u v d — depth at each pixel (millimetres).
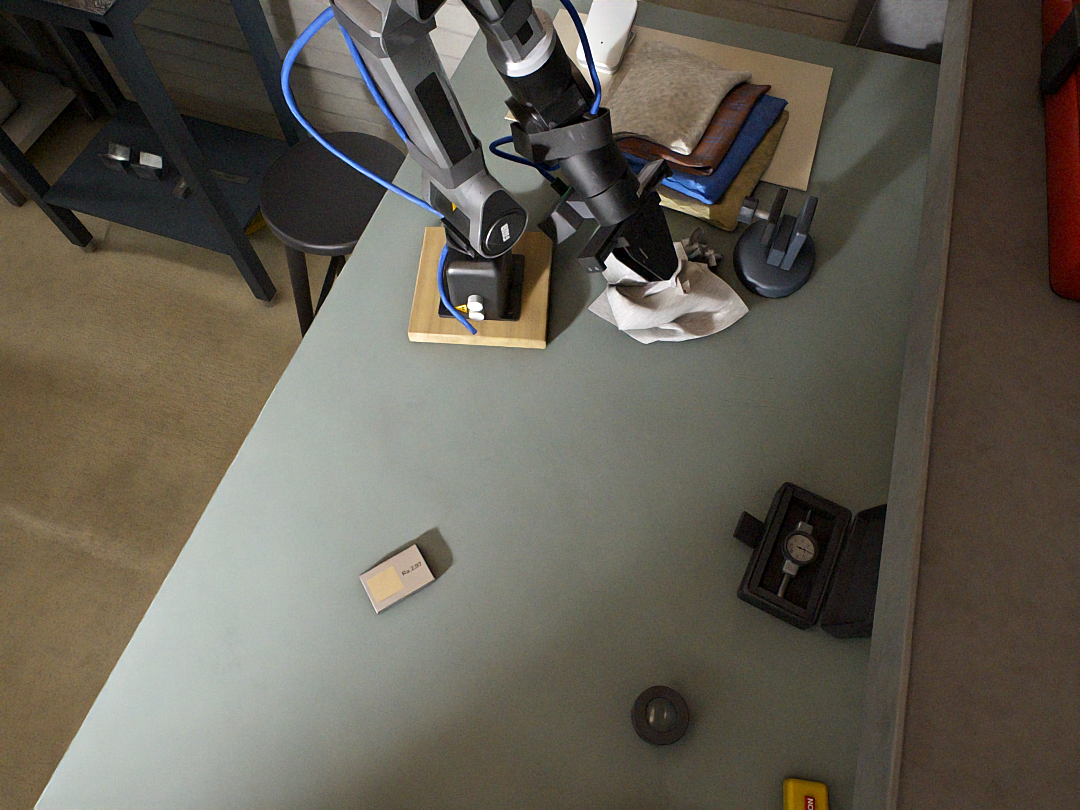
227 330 1800
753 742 613
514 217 676
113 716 620
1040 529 235
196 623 655
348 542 690
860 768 210
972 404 255
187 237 1661
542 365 780
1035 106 324
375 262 842
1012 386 259
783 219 811
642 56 987
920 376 255
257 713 621
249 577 674
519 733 615
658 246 759
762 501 711
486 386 768
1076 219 270
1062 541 233
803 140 932
